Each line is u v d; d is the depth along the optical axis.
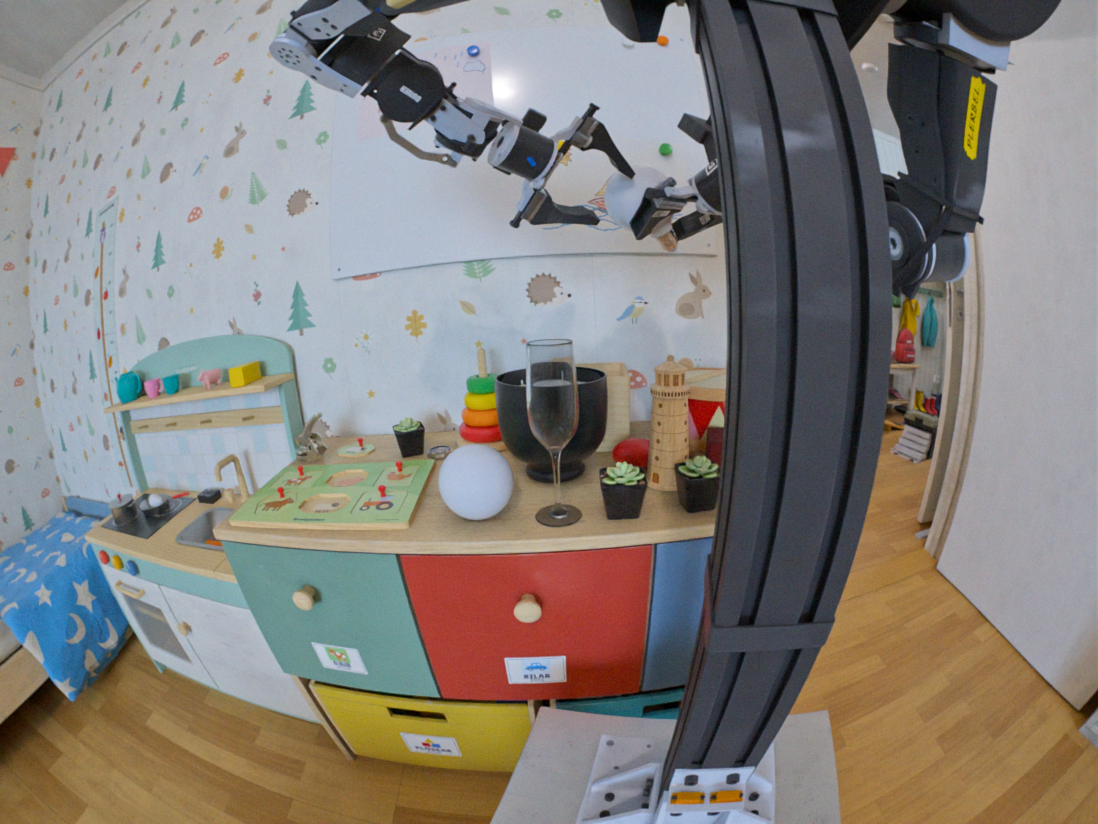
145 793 0.344
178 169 0.724
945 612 0.893
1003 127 0.483
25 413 0.768
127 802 0.293
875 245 0.120
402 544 0.512
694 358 0.916
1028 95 0.339
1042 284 0.547
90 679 0.533
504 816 0.305
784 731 0.365
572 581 0.534
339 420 0.937
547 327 0.894
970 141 0.119
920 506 1.559
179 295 0.831
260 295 0.850
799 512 0.155
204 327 0.860
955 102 0.107
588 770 0.366
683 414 0.594
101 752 0.367
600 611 0.550
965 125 0.113
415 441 0.788
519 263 0.857
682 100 0.745
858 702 0.734
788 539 0.159
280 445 0.919
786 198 0.132
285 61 0.254
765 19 0.100
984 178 0.136
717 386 0.739
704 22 0.122
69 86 0.477
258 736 0.701
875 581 1.173
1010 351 0.748
